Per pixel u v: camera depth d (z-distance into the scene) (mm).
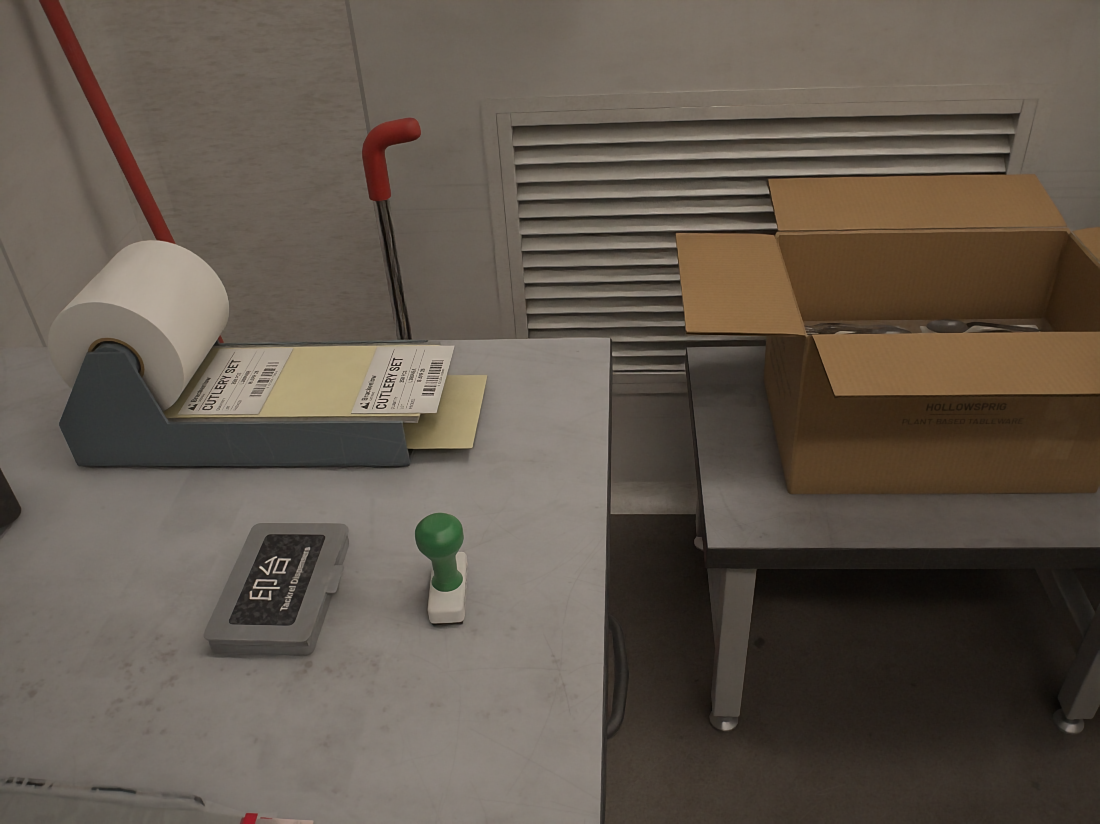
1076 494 1157
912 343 1007
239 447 755
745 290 1132
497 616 623
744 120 1390
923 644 1495
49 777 538
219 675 595
